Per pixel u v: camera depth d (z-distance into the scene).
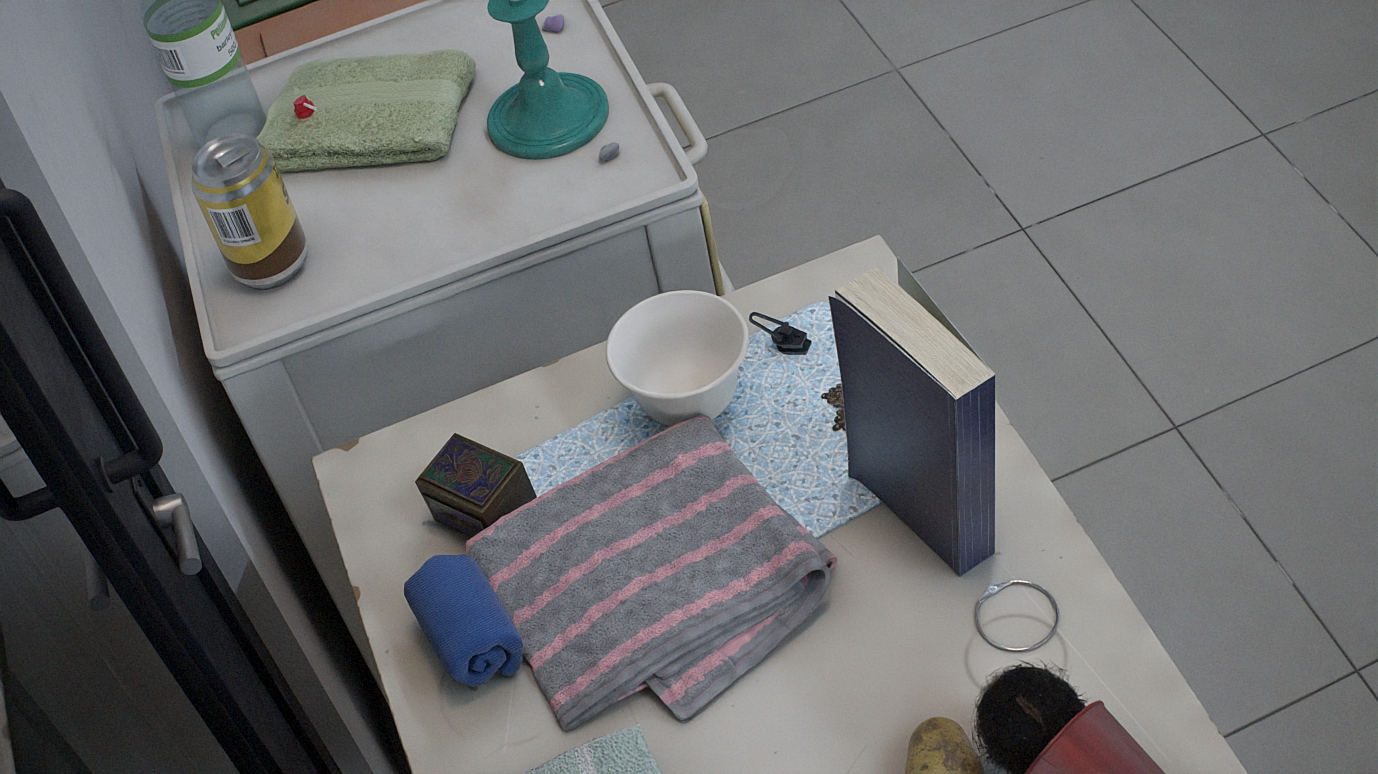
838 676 1.089
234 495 1.415
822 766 1.049
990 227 2.429
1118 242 2.376
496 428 1.264
